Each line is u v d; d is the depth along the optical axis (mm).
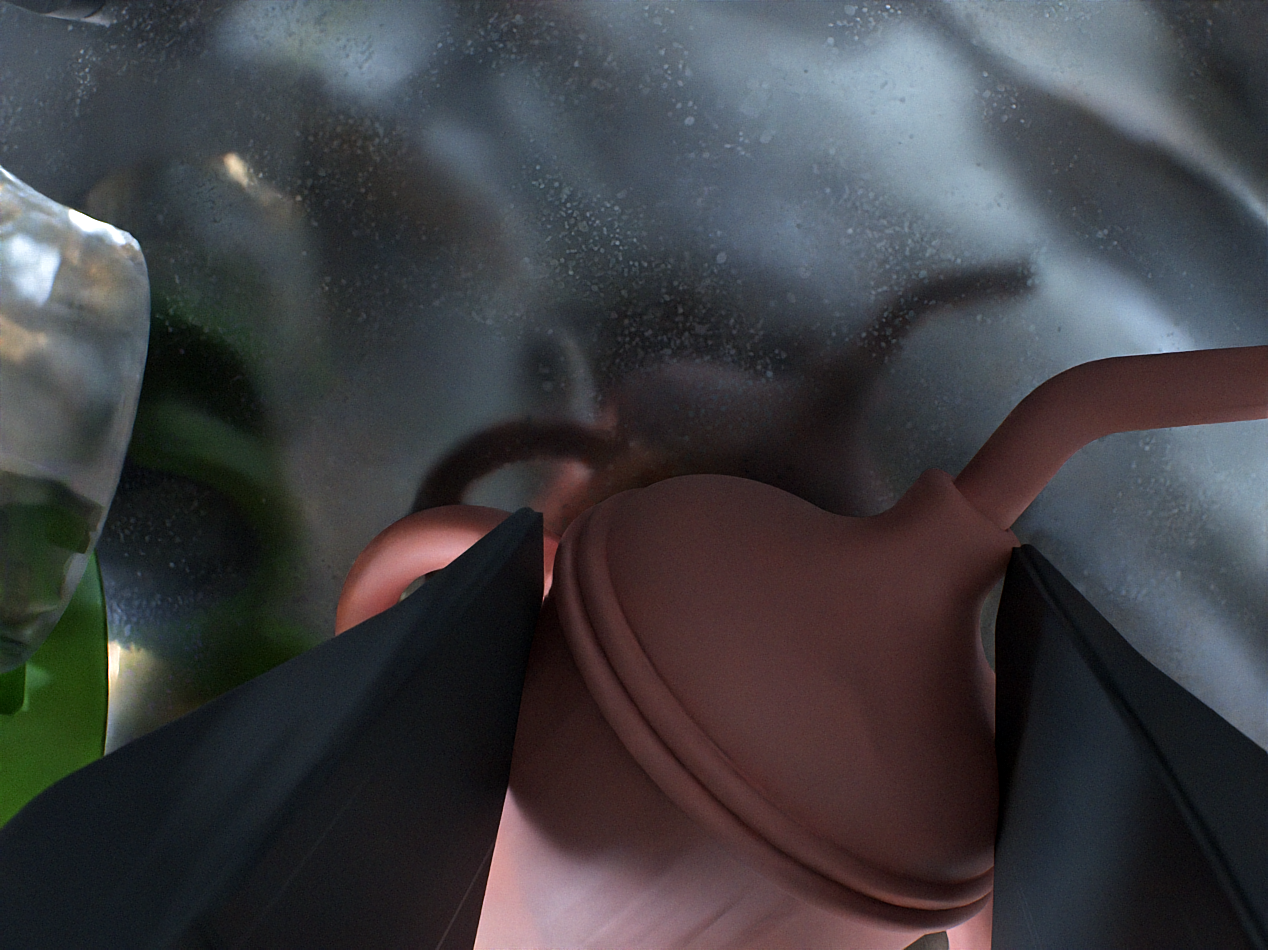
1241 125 122
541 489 150
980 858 87
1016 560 96
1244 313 133
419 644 73
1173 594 152
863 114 128
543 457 148
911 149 129
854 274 136
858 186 132
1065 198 130
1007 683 94
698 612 90
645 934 87
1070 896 66
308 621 162
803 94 127
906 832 81
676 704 86
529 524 101
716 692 84
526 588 100
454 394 146
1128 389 92
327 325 143
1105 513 147
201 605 162
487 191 135
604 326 141
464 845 84
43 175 134
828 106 128
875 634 94
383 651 72
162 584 161
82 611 122
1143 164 126
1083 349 138
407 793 69
